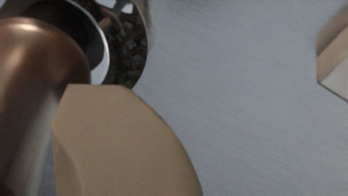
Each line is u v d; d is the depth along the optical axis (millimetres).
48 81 197
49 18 216
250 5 220
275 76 234
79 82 208
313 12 218
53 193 283
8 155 164
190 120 251
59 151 122
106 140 120
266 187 264
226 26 226
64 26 217
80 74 207
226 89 240
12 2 215
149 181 107
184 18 227
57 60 201
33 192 170
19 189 162
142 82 244
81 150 116
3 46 199
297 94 237
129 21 220
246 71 235
